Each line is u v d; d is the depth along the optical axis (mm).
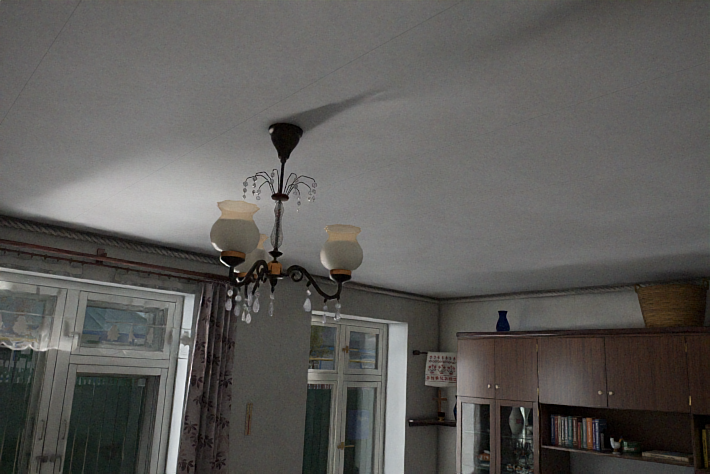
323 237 2971
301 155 1824
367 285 4578
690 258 3059
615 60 1185
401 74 1292
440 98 1397
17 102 1517
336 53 1217
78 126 1666
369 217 2535
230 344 3535
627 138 1569
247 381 3713
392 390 4876
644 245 2812
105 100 1487
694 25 1048
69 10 1096
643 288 3504
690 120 1437
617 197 2087
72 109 1550
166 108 1522
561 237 2730
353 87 1363
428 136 1628
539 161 1775
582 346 3686
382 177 1997
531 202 2201
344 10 1067
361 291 4565
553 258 3225
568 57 1185
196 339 3433
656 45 1121
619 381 3461
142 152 1858
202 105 1495
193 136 1707
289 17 1096
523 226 2562
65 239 3048
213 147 1788
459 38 1139
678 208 2181
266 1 1049
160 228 2941
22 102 1516
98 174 2105
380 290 4677
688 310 3325
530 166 1822
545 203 2205
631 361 3431
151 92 1433
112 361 3279
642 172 1821
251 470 3634
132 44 1213
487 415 4387
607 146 1632
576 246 2903
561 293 4322
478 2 1023
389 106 1454
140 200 2432
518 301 4620
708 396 3075
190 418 3311
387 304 4755
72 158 1943
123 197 2397
